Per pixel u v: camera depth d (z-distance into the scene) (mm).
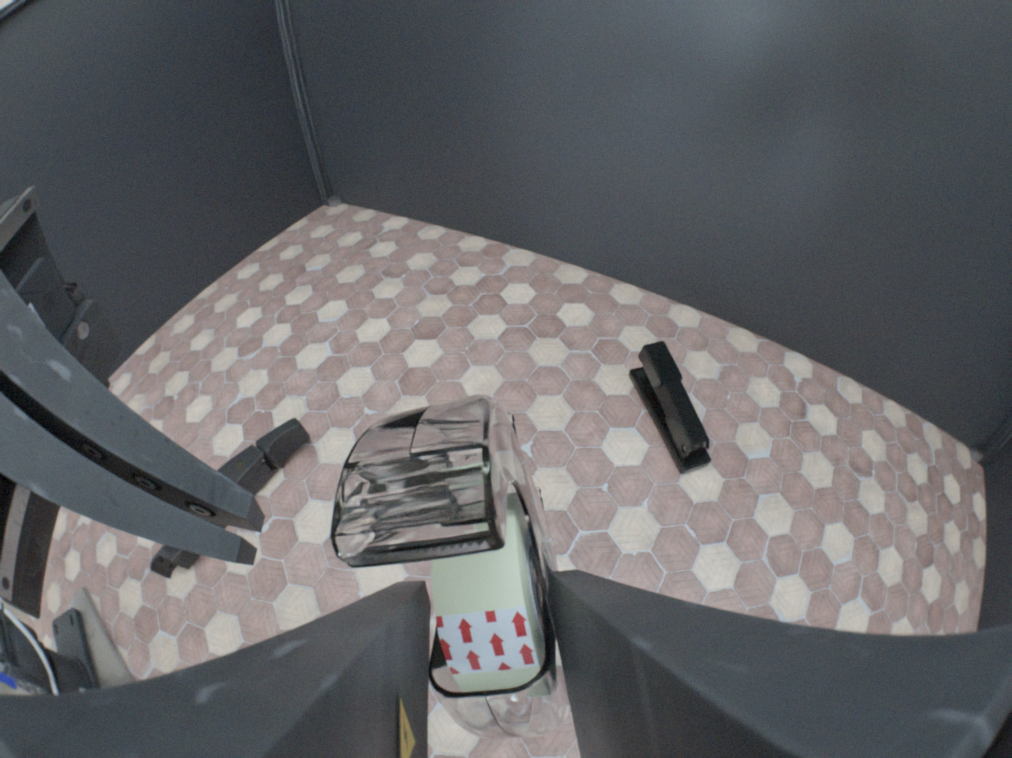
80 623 235
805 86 259
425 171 603
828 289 385
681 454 368
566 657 73
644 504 356
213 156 520
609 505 358
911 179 241
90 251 394
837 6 172
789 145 312
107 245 419
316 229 706
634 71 350
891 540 292
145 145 404
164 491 73
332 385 461
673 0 269
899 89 188
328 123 626
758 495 350
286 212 703
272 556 332
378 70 499
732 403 420
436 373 466
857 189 293
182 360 505
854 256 339
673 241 472
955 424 340
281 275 617
